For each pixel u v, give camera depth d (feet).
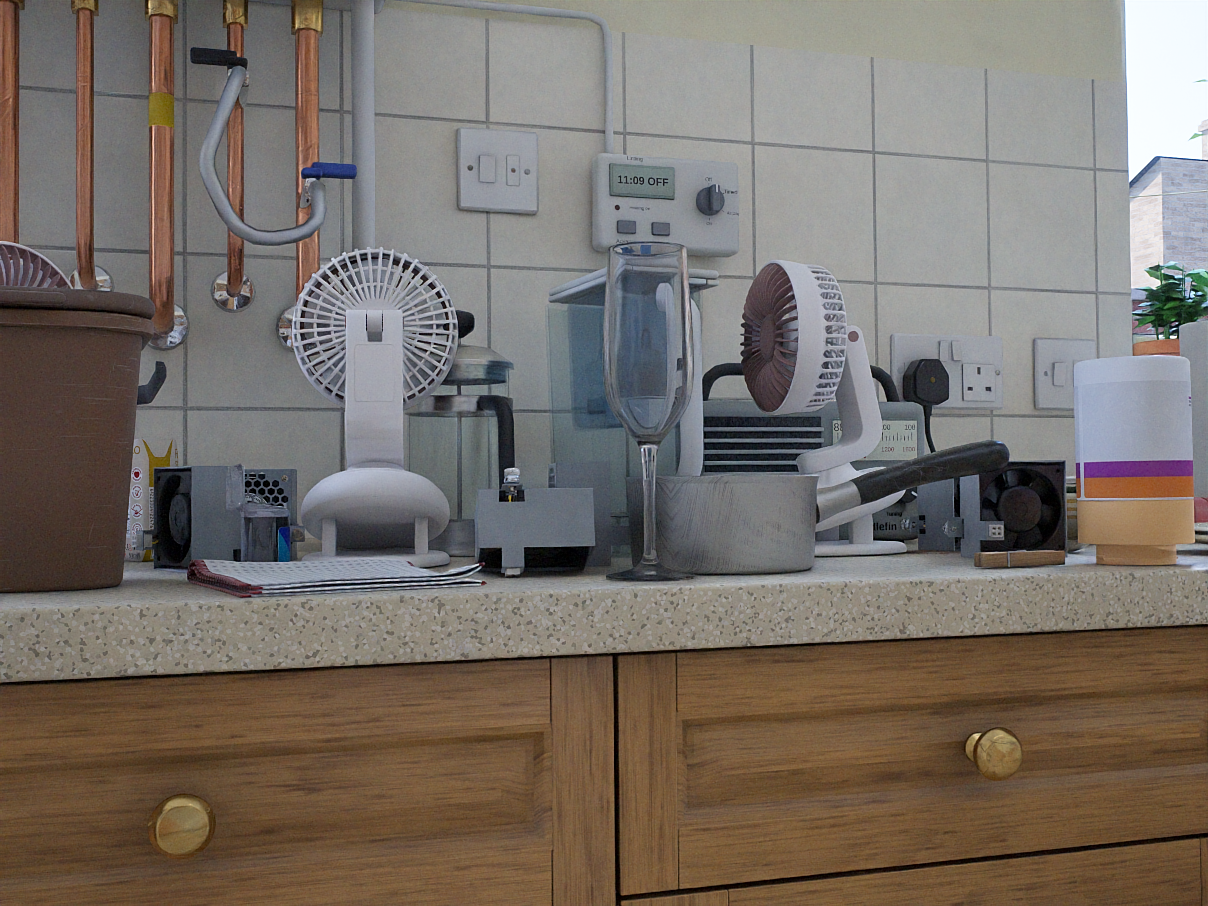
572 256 4.571
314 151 4.034
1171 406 3.073
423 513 3.278
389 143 4.390
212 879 2.375
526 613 2.493
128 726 2.338
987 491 3.489
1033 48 5.193
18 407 2.559
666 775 2.638
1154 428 3.065
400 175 4.398
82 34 3.848
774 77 4.822
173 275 3.922
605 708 2.604
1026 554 3.072
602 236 4.494
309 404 4.288
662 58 4.692
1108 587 2.889
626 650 2.553
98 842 2.328
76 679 2.338
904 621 2.735
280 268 4.272
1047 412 5.135
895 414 4.371
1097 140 5.241
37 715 2.294
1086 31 5.271
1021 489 3.477
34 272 3.416
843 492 3.130
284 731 2.418
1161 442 3.065
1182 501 3.079
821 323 3.584
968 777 2.875
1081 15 5.266
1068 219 5.189
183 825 2.259
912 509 4.373
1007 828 2.871
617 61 4.641
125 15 4.150
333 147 4.334
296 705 2.426
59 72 4.087
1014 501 3.475
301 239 3.645
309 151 4.025
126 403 2.679
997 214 5.092
